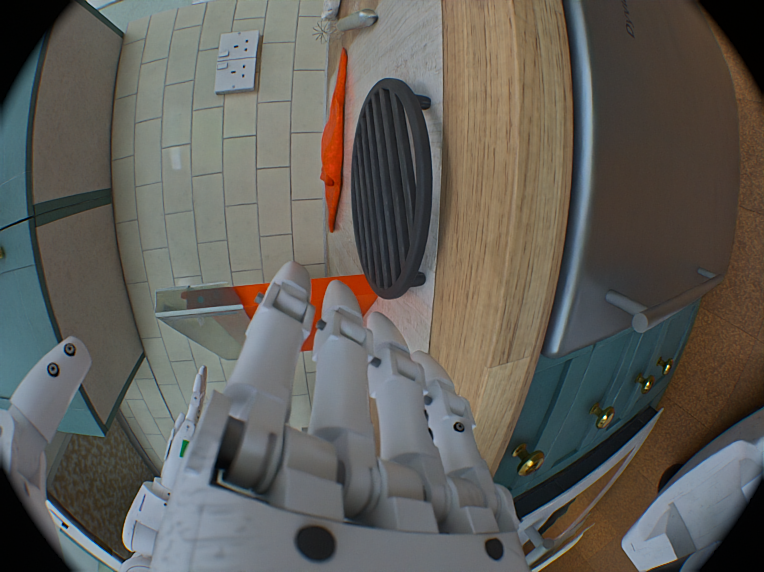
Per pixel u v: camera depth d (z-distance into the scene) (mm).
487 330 150
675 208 182
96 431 344
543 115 111
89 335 383
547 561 408
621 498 704
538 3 89
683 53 133
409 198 180
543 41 97
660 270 199
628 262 170
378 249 258
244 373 53
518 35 94
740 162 319
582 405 303
